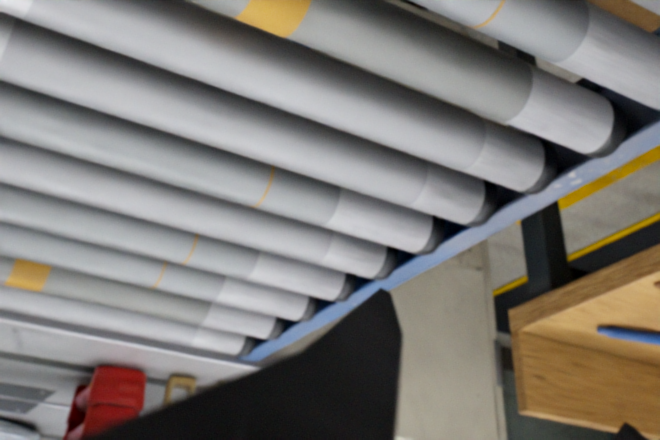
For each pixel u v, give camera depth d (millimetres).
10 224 782
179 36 539
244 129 624
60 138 626
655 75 562
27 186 682
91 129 634
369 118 604
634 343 1033
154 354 1022
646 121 655
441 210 712
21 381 1115
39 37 561
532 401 953
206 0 497
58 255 801
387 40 538
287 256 793
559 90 606
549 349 1011
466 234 767
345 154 662
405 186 688
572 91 614
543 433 3581
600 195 2582
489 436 1223
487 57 577
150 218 727
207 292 868
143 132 654
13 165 667
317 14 516
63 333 963
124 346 999
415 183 691
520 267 3023
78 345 997
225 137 622
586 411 990
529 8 512
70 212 745
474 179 727
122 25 524
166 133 665
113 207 711
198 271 863
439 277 1335
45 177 679
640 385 1065
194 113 607
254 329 957
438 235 775
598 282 923
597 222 2730
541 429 3587
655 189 2548
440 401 1209
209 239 805
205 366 1058
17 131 616
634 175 2480
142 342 1005
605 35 540
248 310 953
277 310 906
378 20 535
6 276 838
